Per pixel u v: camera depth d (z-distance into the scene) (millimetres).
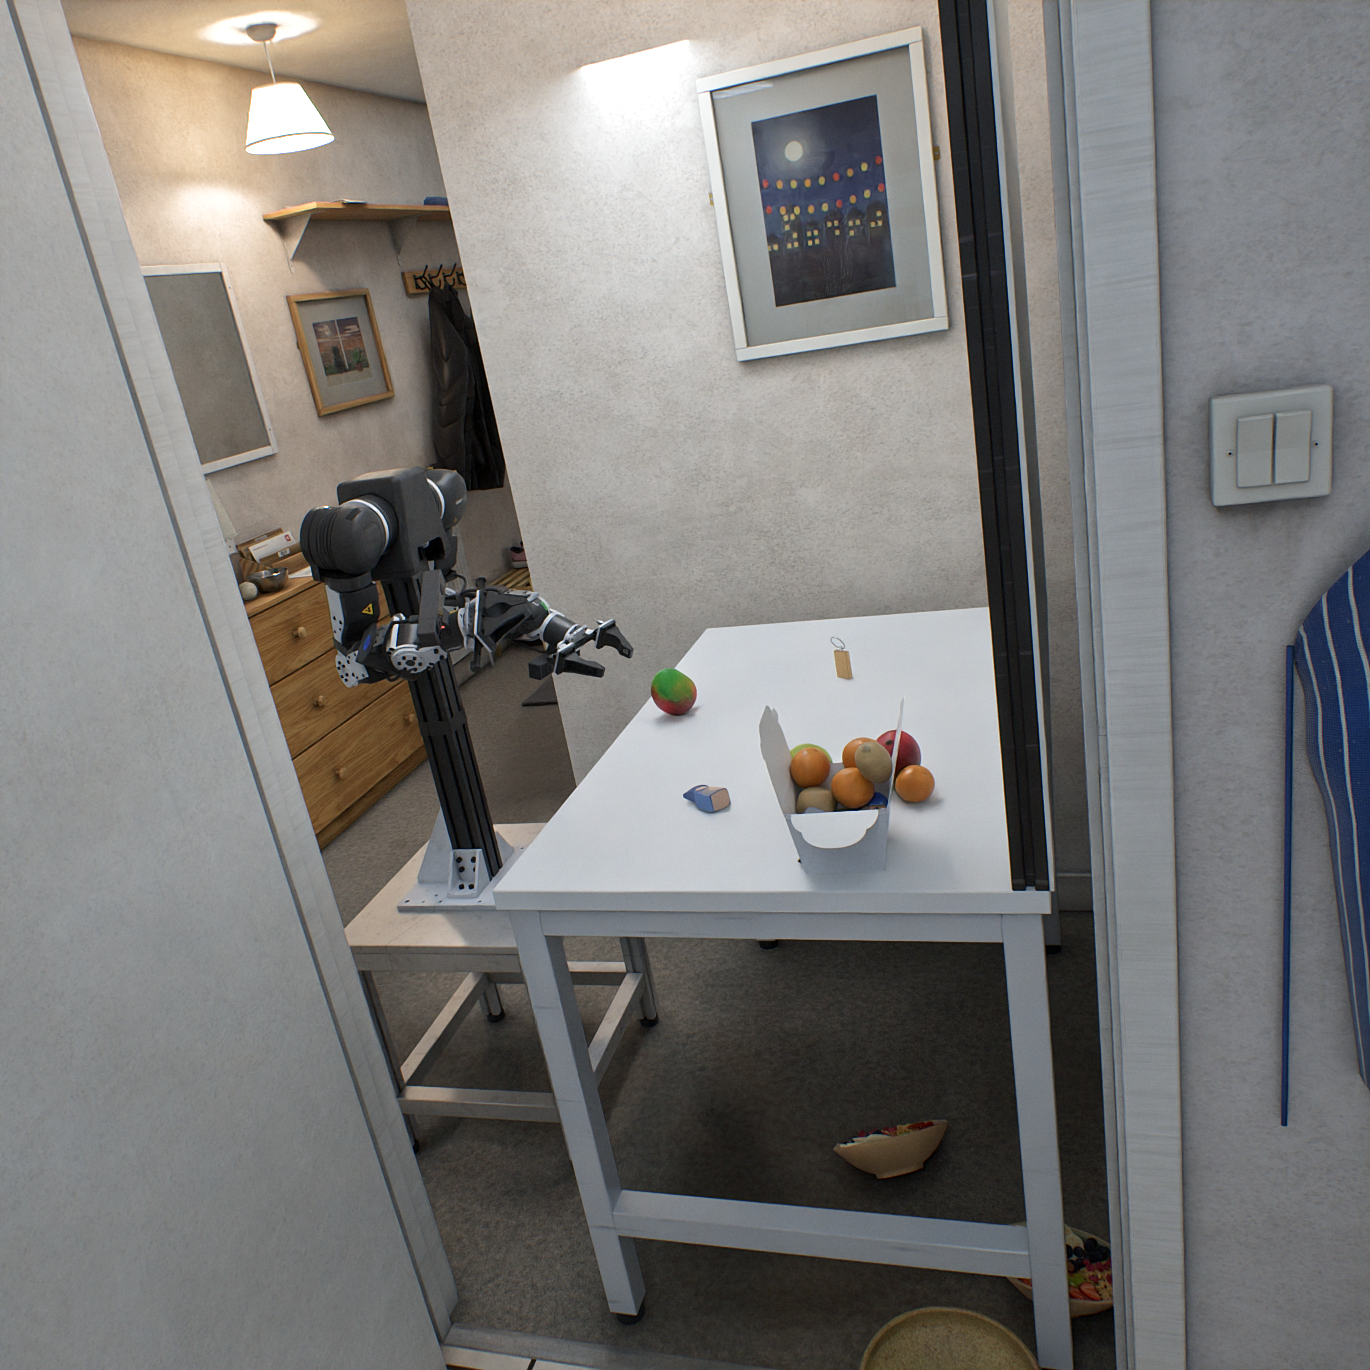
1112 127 850
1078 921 2483
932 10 1978
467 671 4974
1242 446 889
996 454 1088
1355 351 870
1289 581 945
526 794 3664
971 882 1275
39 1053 1031
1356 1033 1066
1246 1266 1207
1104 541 962
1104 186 866
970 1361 1521
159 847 1191
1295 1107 1121
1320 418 872
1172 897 1063
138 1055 1143
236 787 1314
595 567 2560
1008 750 1184
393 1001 2646
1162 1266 1221
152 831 1183
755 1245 1563
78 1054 1072
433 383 4863
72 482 1113
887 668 1978
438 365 4698
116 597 1158
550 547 2574
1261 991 1087
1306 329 875
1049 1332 1472
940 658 1980
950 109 984
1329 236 848
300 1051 1392
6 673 1026
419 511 1868
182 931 1215
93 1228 1074
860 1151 1805
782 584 2448
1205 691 998
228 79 3720
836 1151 1865
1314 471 887
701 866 1418
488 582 5232
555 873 1466
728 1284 1738
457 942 1916
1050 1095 1338
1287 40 811
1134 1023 1122
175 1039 1194
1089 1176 1815
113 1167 1102
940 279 2117
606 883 1418
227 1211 1249
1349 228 842
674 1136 2065
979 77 968
